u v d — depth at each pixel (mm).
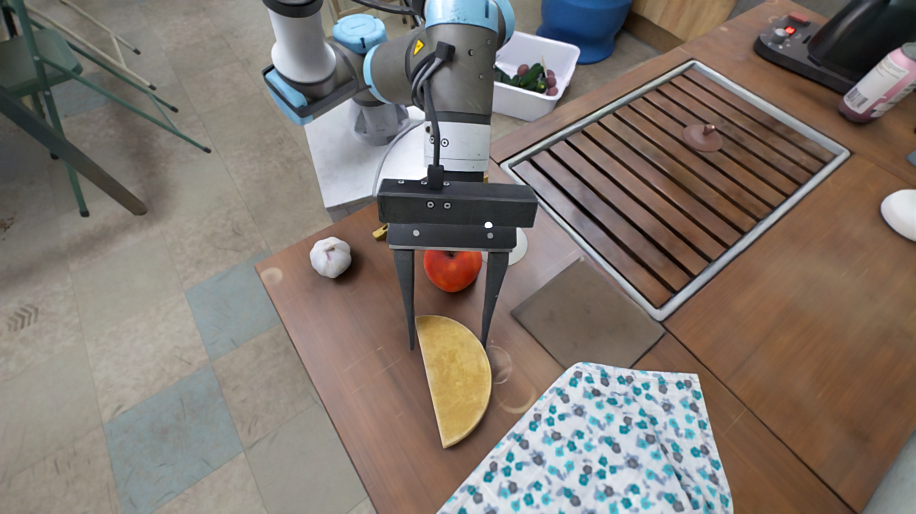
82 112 1708
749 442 386
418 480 361
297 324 438
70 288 1261
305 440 1045
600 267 489
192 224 1408
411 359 421
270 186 1513
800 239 521
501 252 378
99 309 1226
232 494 976
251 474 1000
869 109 624
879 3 586
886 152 617
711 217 548
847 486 368
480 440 380
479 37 294
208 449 1027
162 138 1637
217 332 1197
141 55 1943
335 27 609
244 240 1378
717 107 679
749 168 603
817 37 712
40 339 1170
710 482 365
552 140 614
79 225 1392
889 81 588
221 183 1515
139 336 1183
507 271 482
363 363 417
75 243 1352
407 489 357
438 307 454
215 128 1678
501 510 349
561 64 1862
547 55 1854
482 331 407
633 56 2058
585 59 1985
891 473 414
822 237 524
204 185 1507
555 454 374
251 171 1552
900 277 493
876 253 512
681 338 442
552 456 373
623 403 386
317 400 1100
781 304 468
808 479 370
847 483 369
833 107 674
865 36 644
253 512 957
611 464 371
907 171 595
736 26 809
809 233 527
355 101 701
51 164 1542
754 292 476
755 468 374
